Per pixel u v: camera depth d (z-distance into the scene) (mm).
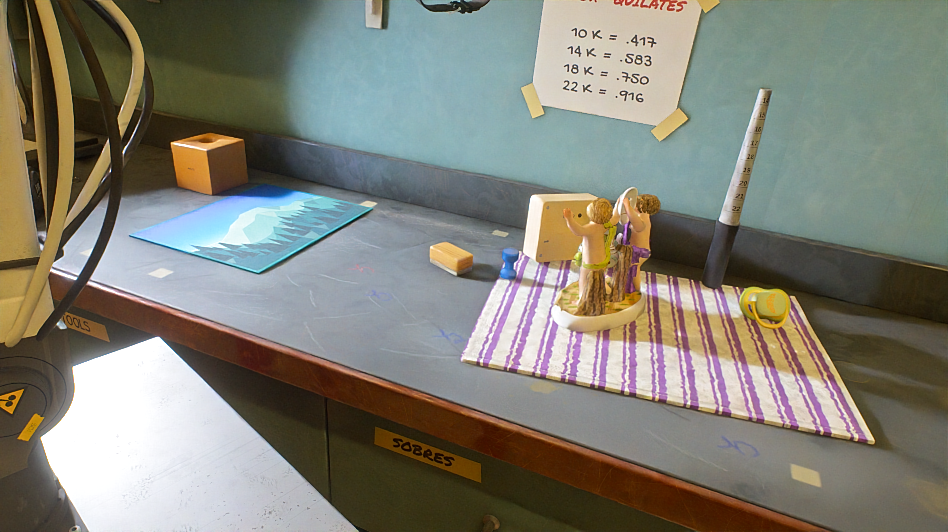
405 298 687
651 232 828
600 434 502
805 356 629
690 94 757
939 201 696
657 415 530
